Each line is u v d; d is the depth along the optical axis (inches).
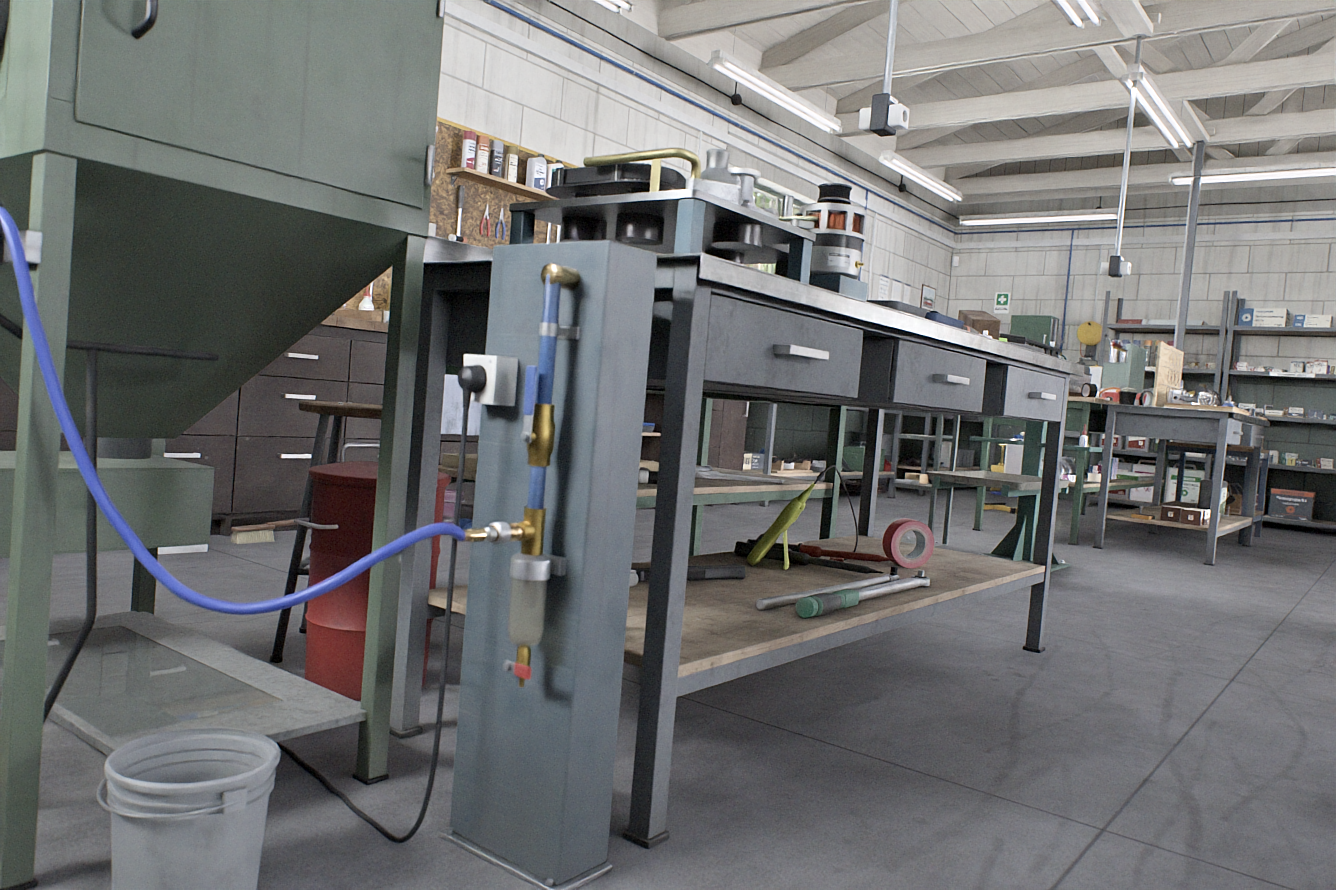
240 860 45.24
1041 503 113.96
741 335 59.02
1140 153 369.18
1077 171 365.98
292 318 60.75
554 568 50.08
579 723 50.36
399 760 65.80
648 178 61.46
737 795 64.68
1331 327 313.13
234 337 59.48
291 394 149.75
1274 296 340.16
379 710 61.65
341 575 42.85
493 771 53.22
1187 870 59.04
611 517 50.90
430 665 88.35
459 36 199.66
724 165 60.42
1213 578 190.66
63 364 45.61
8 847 45.61
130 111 46.61
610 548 51.06
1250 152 347.14
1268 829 66.50
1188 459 337.22
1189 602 159.26
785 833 59.49
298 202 54.10
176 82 48.16
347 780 61.85
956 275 409.98
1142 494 349.59
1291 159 324.48
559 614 50.45
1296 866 60.92
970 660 107.34
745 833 59.02
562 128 225.00
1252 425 243.78
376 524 61.47
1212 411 211.21
